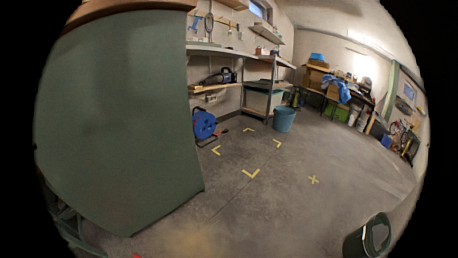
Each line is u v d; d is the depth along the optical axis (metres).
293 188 0.651
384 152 0.778
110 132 0.175
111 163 0.190
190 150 0.416
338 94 1.480
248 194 0.636
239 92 1.477
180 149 0.378
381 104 1.093
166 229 0.396
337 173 0.698
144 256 0.213
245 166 0.839
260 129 1.324
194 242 0.367
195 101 1.033
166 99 0.275
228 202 0.589
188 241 0.366
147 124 0.256
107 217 0.165
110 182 0.189
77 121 0.087
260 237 0.402
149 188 0.315
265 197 0.613
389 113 0.846
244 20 0.953
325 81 1.645
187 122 0.361
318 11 0.863
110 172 0.188
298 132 1.297
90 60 0.070
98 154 0.153
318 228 0.371
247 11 0.896
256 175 0.765
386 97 0.875
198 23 0.656
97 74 0.102
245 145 1.059
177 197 0.446
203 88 0.865
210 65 0.955
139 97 0.213
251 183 0.708
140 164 0.270
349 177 0.626
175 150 0.362
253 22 1.062
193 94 0.984
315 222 0.411
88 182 0.121
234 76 1.105
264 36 1.337
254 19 1.043
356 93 1.353
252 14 0.972
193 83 0.933
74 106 0.072
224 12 0.735
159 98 0.257
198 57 0.844
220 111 1.351
